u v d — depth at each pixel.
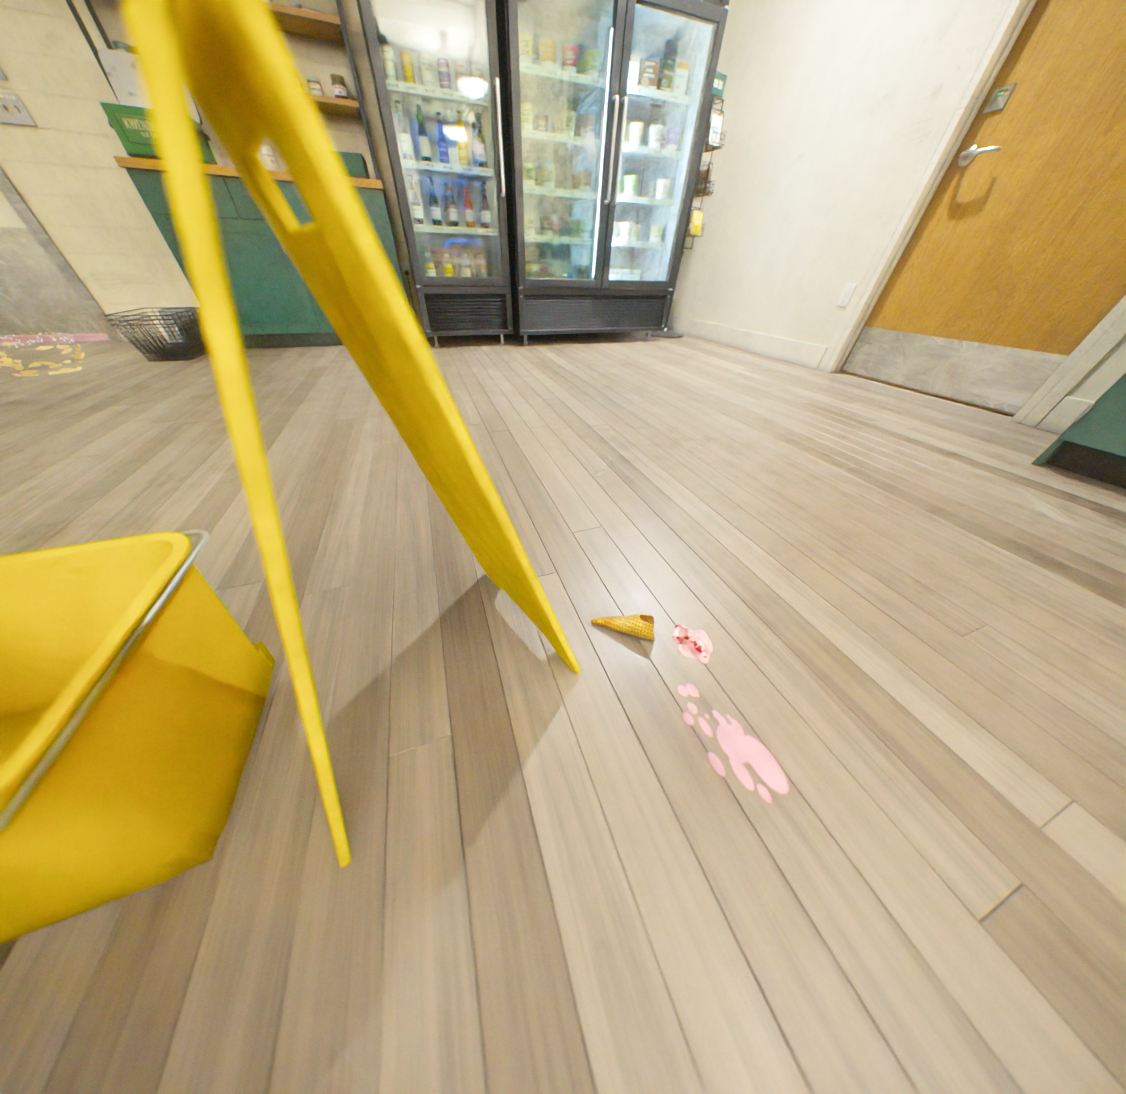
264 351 2.289
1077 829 0.402
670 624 0.618
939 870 0.371
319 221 0.169
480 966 0.313
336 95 1.978
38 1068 0.269
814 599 0.674
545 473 1.052
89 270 2.190
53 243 2.078
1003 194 1.485
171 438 1.184
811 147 2.052
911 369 1.879
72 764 0.247
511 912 0.339
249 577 0.683
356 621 0.606
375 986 0.303
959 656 0.581
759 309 2.565
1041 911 0.349
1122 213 1.250
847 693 0.525
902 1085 0.272
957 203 1.610
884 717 0.498
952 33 1.484
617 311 2.716
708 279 2.946
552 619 0.402
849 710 0.504
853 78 1.814
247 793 0.409
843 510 0.929
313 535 0.791
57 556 0.363
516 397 1.640
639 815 0.402
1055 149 1.349
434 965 0.313
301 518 0.841
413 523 0.836
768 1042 0.286
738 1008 0.299
